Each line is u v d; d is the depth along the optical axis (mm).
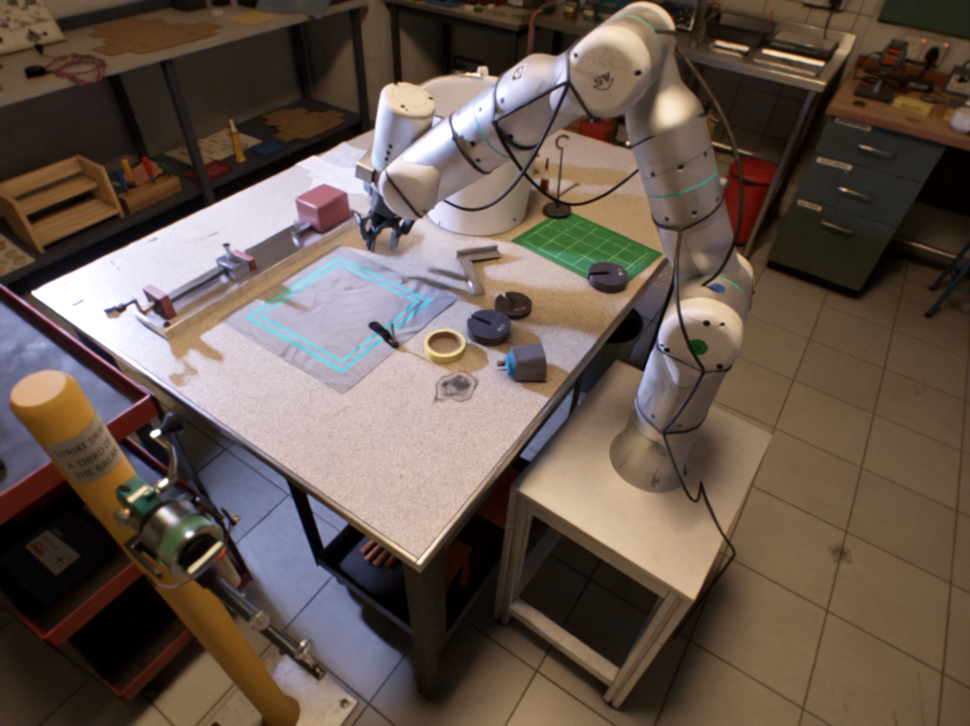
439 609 1188
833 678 1475
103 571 1127
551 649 1502
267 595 1570
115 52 2304
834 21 2559
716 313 816
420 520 863
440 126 882
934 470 1970
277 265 1277
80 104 2685
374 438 969
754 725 1391
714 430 1216
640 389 1023
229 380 1049
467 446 965
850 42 2556
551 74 735
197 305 1162
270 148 3157
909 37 2420
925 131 2085
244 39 3231
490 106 800
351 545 1544
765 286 2705
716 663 1492
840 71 2653
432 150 888
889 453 2016
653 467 1073
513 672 1458
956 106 2233
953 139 2052
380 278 1287
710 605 1602
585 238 1439
